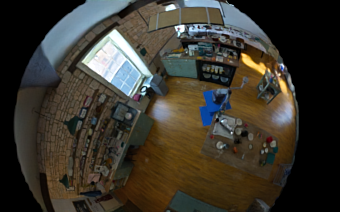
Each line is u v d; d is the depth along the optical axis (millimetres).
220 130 1290
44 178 553
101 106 1713
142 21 1421
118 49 1796
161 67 3019
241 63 1838
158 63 2792
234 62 1225
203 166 1878
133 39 1644
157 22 916
